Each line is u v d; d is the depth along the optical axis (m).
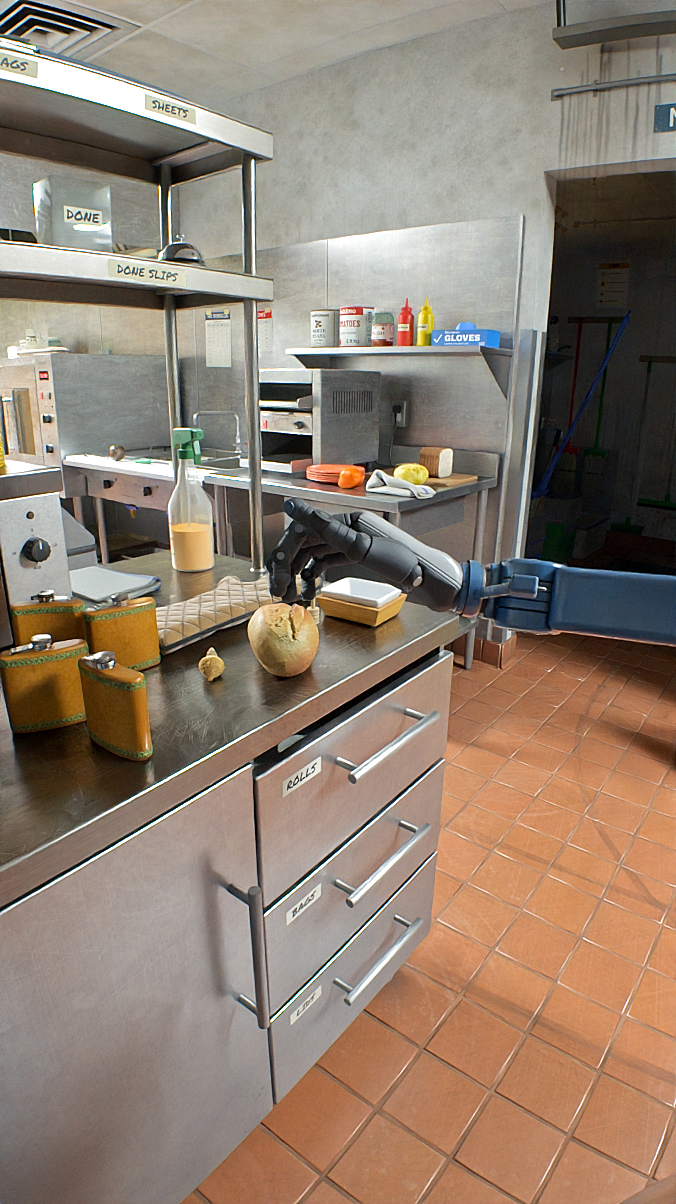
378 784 1.002
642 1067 1.187
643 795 2.075
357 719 0.908
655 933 1.524
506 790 2.104
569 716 2.580
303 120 2.847
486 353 2.411
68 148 1.056
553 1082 1.167
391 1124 1.094
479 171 2.440
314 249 3.006
